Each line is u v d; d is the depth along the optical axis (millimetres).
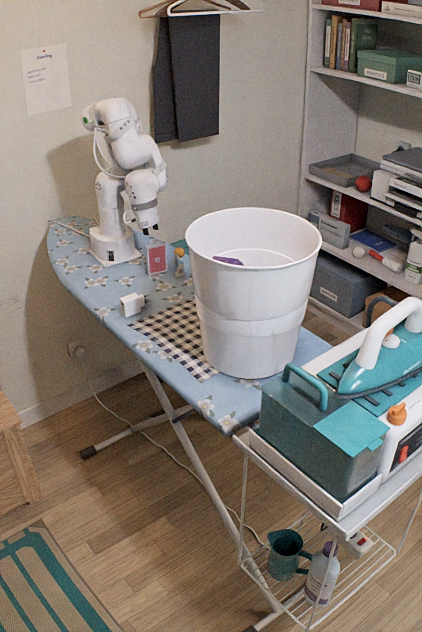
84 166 2009
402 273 2587
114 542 1917
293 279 1111
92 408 2492
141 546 1905
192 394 1237
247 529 1964
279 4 2178
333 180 2608
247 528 1968
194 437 2347
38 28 1640
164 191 2296
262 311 1138
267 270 1074
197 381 1271
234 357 1235
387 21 2397
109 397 2553
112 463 2227
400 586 1736
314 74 2452
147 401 2531
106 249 1700
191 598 1735
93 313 1529
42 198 1963
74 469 2198
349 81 2618
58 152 1916
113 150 1496
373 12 2020
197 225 1246
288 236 1296
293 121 2563
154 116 2016
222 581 1788
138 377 2668
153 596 1740
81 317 2328
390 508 2015
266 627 1642
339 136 2762
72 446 2301
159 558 1865
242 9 1864
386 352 1017
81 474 2177
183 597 1738
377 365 1002
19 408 2333
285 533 1361
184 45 1894
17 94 1714
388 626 1615
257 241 1338
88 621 1651
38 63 1702
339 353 1127
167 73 1954
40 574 1791
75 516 2008
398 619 1633
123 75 1923
